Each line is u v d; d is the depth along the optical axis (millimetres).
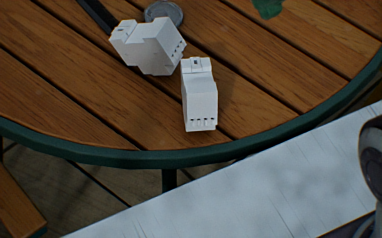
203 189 926
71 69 1008
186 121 926
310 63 1025
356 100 1883
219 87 999
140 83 999
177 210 910
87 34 1041
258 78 1009
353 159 955
